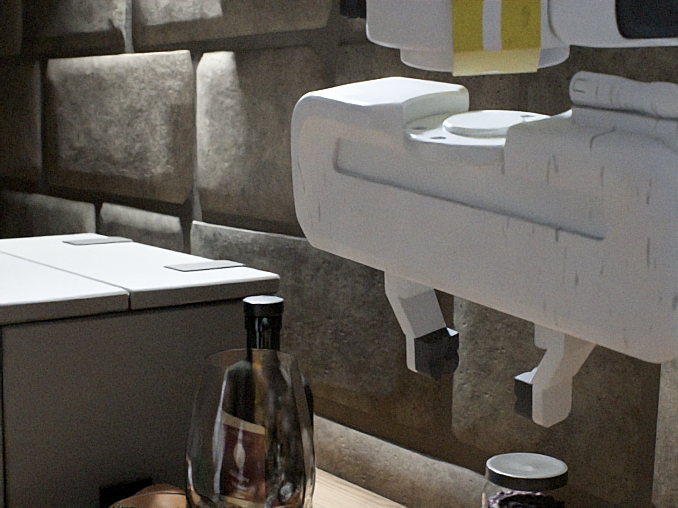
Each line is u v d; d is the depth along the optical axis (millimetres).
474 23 385
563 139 390
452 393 1048
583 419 921
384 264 478
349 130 469
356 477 1166
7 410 937
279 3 1219
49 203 1739
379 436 1138
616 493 901
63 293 968
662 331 375
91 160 1609
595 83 389
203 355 1046
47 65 1717
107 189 1579
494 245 426
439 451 1068
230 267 1124
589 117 395
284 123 1226
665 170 366
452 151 415
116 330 990
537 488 851
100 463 993
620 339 389
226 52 1314
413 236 459
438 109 466
